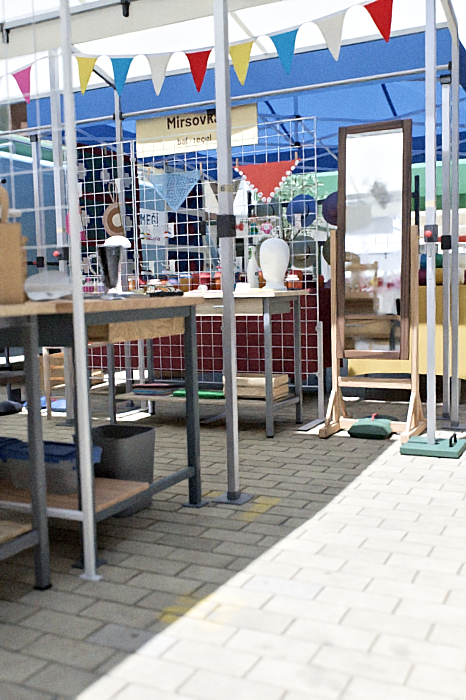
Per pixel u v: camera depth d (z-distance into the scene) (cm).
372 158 375.2
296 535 231.4
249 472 311.2
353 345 382.0
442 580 194.0
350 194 380.8
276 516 251.0
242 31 401.0
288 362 477.6
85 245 581.4
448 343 416.3
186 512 258.0
